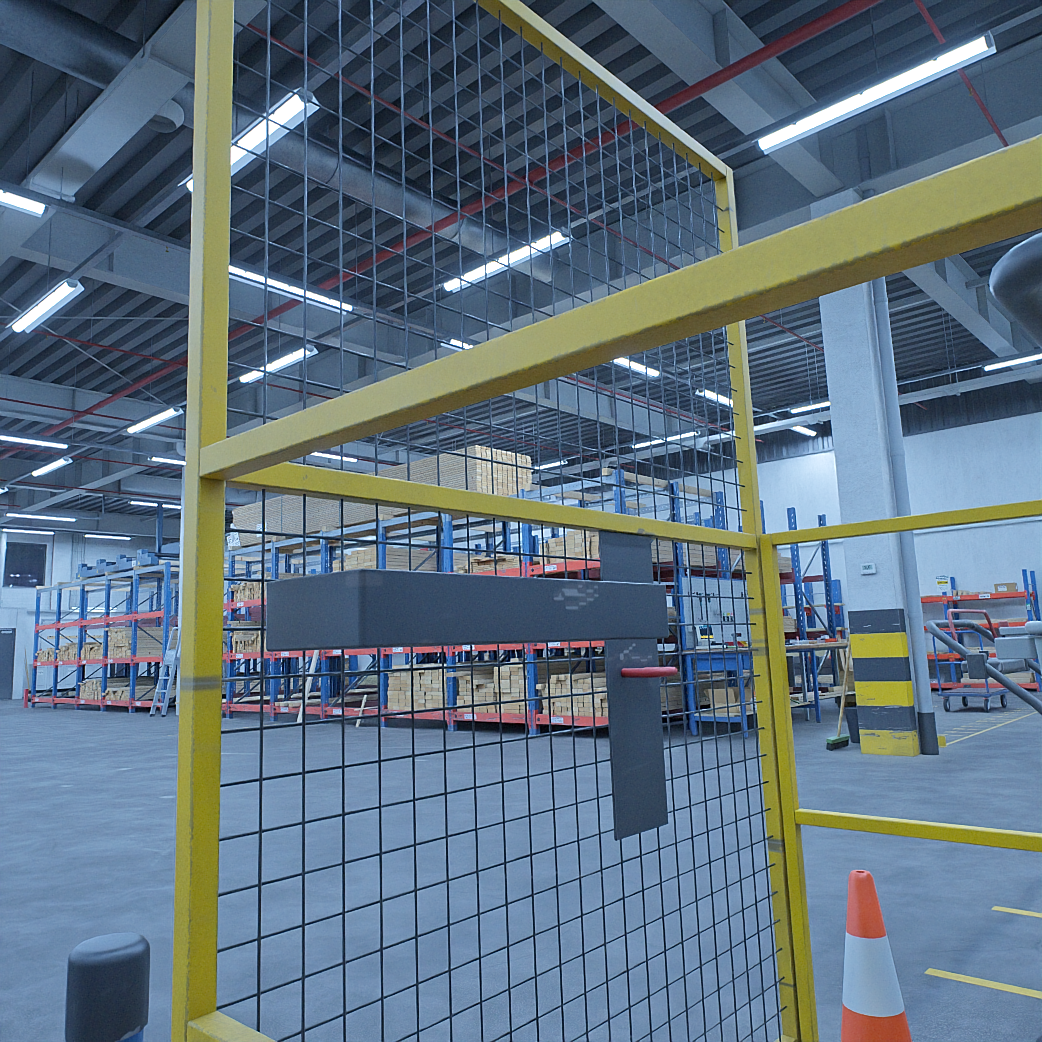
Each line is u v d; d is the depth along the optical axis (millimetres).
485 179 8550
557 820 4885
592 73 1465
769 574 1662
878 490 7270
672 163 8453
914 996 2346
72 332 12349
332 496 950
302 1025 844
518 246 7379
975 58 5079
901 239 388
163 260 9505
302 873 867
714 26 6368
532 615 912
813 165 7368
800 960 1553
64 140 6147
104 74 6014
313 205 8925
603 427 18524
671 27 5649
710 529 1553
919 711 7036
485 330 10804
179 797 793
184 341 12677
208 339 854
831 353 7663
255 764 7931
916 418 15408
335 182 7483
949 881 3412
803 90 7303
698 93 6100
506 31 6597
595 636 988
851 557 7374
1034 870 3522
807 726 9485
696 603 9369
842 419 7539
